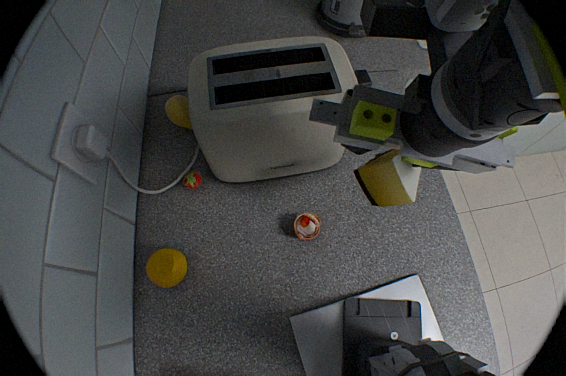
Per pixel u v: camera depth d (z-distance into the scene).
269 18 0.707
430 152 0.200
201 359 0.397
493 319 1.218
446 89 0.151
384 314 0.406
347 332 0.397
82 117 0.329
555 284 1.269
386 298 0.425
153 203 0.497
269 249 0.465
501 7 0.086
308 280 0.446
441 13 0.135
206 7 0.730
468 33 0.169
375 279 0.447
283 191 0.508
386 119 0.200
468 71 0.114
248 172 0.464
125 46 0.499
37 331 0.219
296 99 0.355
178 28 0.693
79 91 0.349
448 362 0.236
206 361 0.396
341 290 0.440
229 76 0.369
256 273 0.450
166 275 0.395
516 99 0.108
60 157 0.281
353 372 0.374
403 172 0.290
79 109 0.346
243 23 0.698
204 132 0.358
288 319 0.422
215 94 0.364
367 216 0.490
